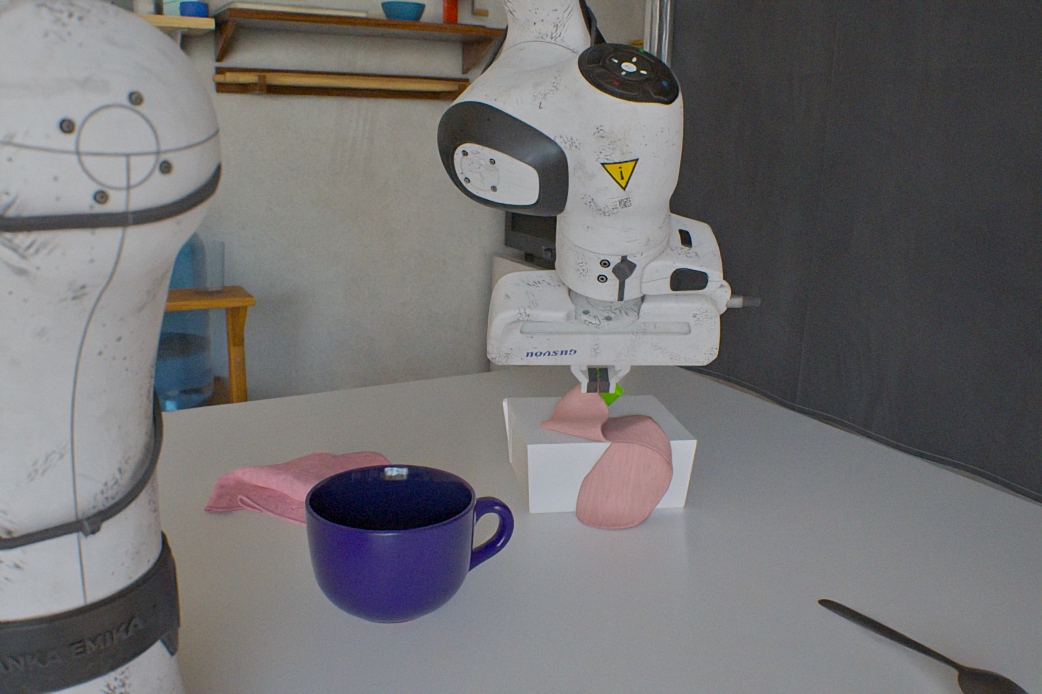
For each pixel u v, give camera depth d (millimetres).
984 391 917
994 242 889
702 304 738
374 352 2473
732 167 1200
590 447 801
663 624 639
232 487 839
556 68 622
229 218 2211
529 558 731
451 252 2514
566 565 721
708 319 747
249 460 919
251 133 2189
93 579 378
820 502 857
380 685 560
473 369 2631
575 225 667
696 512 828
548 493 811
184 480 863
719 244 1236
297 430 1011
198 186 314
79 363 340
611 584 693
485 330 2621
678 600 672
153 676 415
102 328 334
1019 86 849
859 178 1025
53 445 352
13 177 268
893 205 985
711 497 862
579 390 844
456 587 629
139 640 398
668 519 811
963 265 916
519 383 1220
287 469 843
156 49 296
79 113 272
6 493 349
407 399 1136
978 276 906
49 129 268
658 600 672
